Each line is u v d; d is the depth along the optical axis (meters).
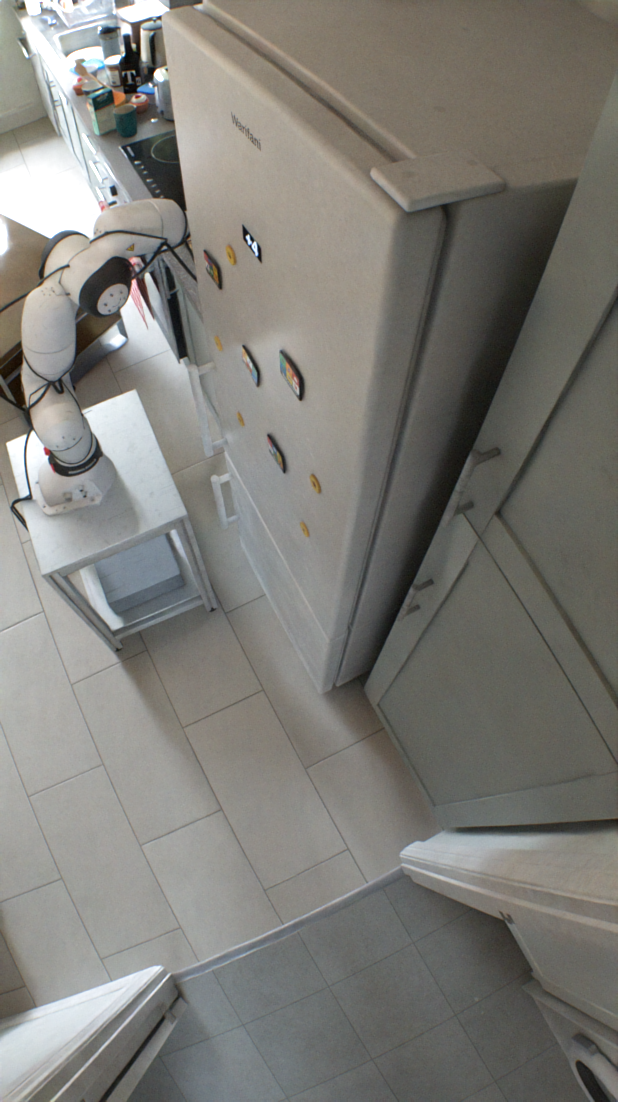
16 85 3.385
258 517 1.690
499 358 0.738
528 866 0.880
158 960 1.778
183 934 1.819
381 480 0.881
